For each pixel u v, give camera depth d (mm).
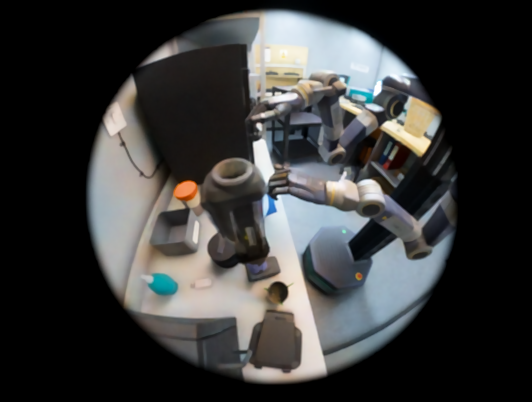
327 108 357
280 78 2347
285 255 401
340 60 2144
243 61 316
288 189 295
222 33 655
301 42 1877
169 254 371
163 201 490
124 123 300
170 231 436
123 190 318
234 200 112
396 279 974
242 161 122
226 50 276
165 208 499
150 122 363
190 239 364
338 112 379
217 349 142
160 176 521
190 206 442
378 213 269
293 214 1500
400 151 1107
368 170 1468
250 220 147
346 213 1509
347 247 976
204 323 137
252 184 112
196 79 315
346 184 292
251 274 325
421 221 1391
